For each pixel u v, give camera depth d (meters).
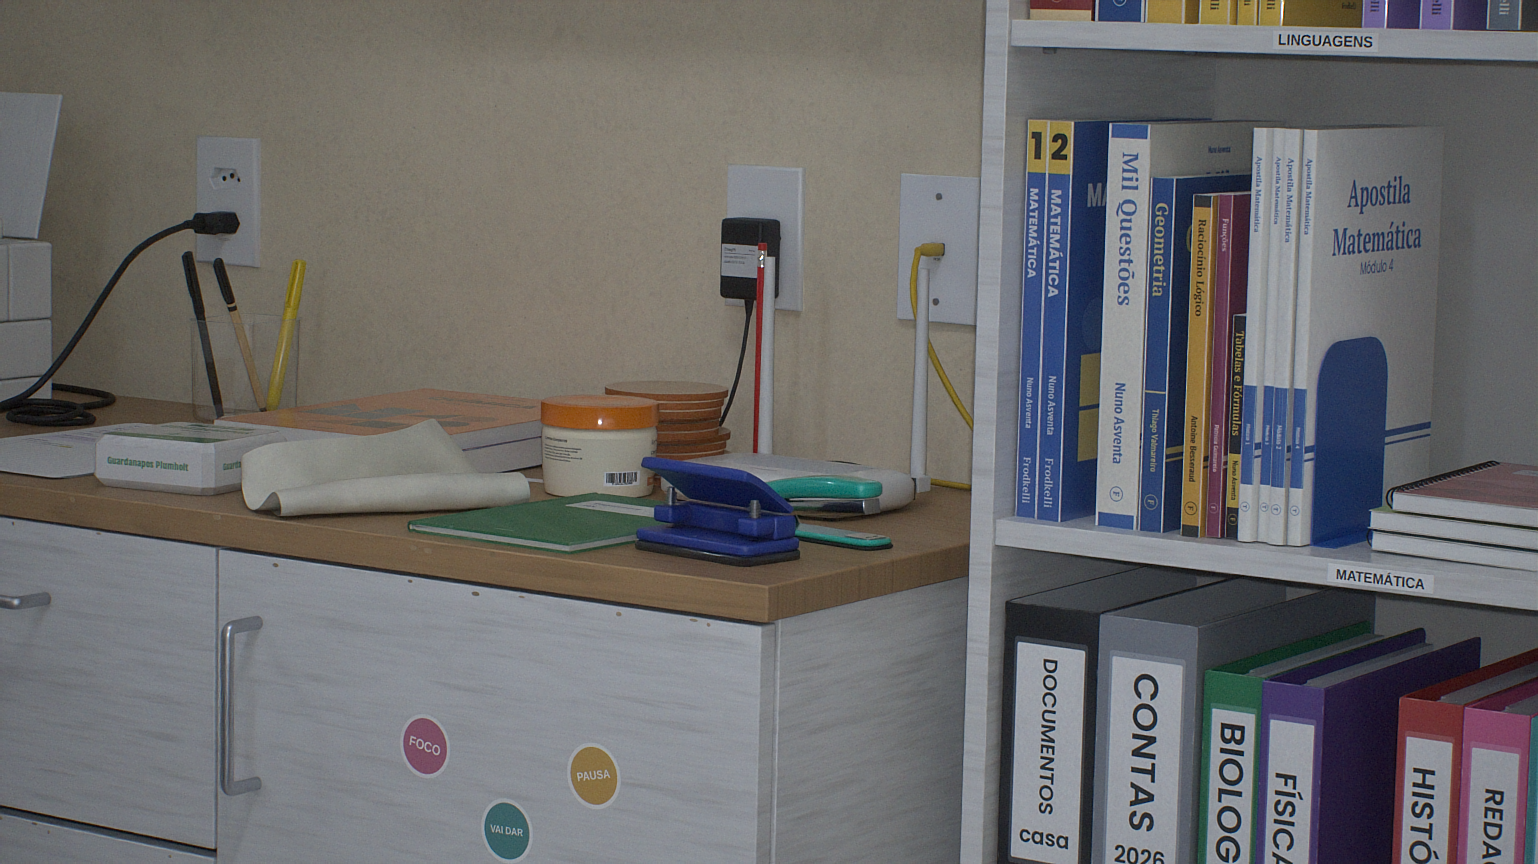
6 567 2.709
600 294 2.999
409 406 2.936
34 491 2.681
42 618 2.691
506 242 3.052
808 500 2.527
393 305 3.130
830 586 2.367
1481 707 2.263
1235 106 2.626
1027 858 2.439
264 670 2.566
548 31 3.006
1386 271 2.396
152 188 3.284
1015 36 2.375
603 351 3.003
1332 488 2.347
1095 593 2.535
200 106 3.241
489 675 2.446
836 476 2.493
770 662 2.325
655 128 2.952
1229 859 2.355
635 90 2.960
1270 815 2.325
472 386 3.087
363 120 3.131
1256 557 2.306
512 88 3.034
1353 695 2.334
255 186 3.203
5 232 3.209
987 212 2.394
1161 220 2.350
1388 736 2.388
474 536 2.471
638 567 2.367
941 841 2.528
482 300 3.073
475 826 2.465
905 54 2.807
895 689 2.457
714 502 2.461
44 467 2.781
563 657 2.408
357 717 2.518
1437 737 2.262
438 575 2.462
